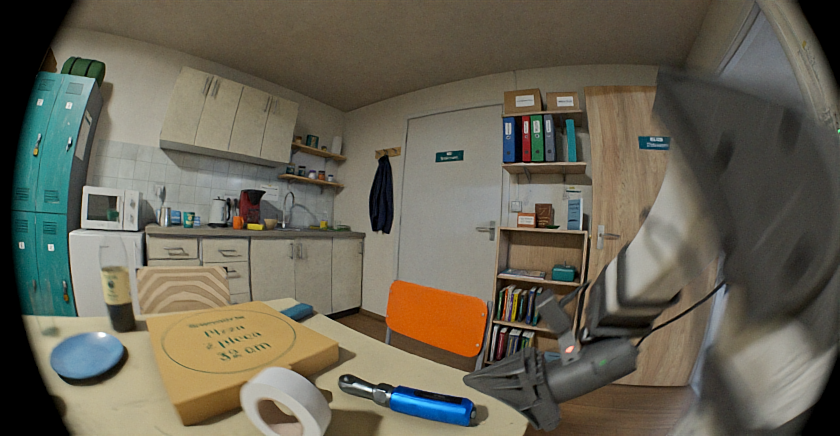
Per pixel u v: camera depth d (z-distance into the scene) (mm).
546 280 1453
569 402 1099
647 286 145
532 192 1763
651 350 1076
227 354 288
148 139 1024
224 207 1522
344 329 586
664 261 120
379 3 1151
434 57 1764
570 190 1622
